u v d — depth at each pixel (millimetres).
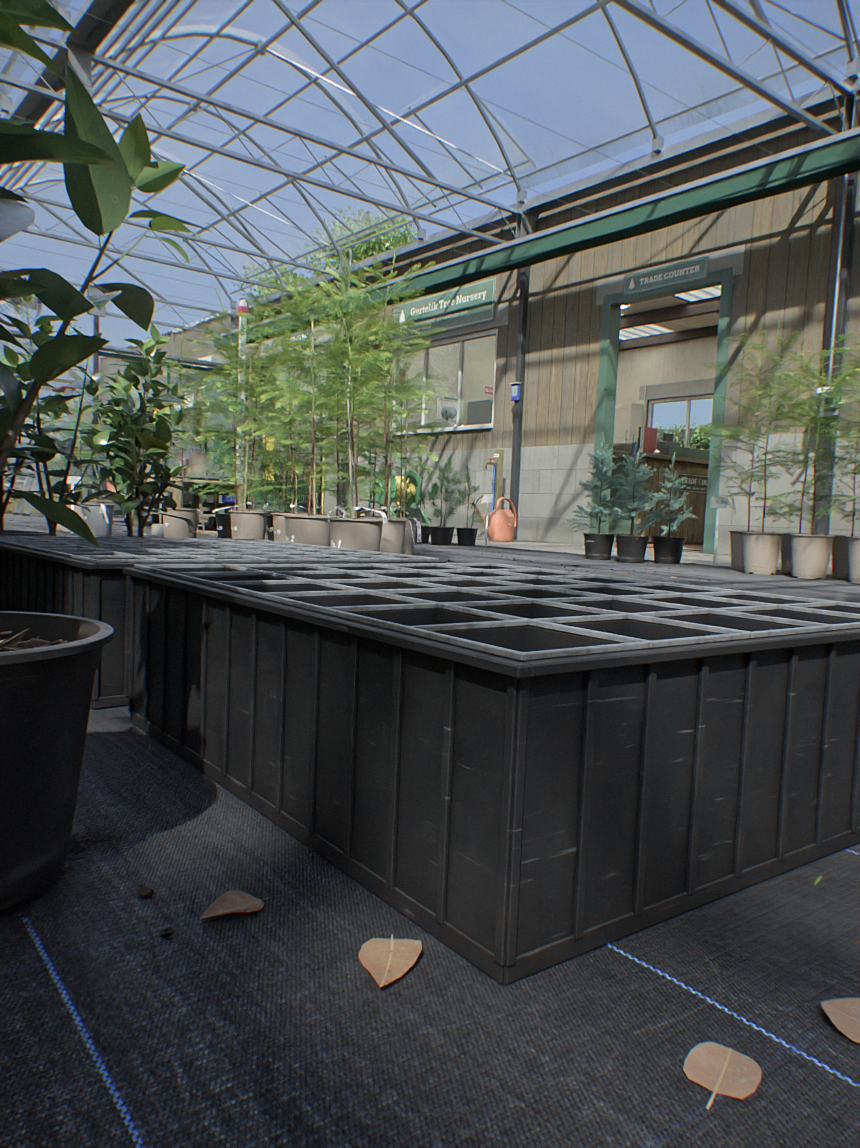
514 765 400
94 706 911
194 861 536
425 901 461
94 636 484
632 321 11552
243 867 530
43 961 416
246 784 637
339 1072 342
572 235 6855
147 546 1218
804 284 5921
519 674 387
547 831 420
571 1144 309
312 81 7984
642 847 461
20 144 436
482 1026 376
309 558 1088
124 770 712
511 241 7376
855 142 5112
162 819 605
